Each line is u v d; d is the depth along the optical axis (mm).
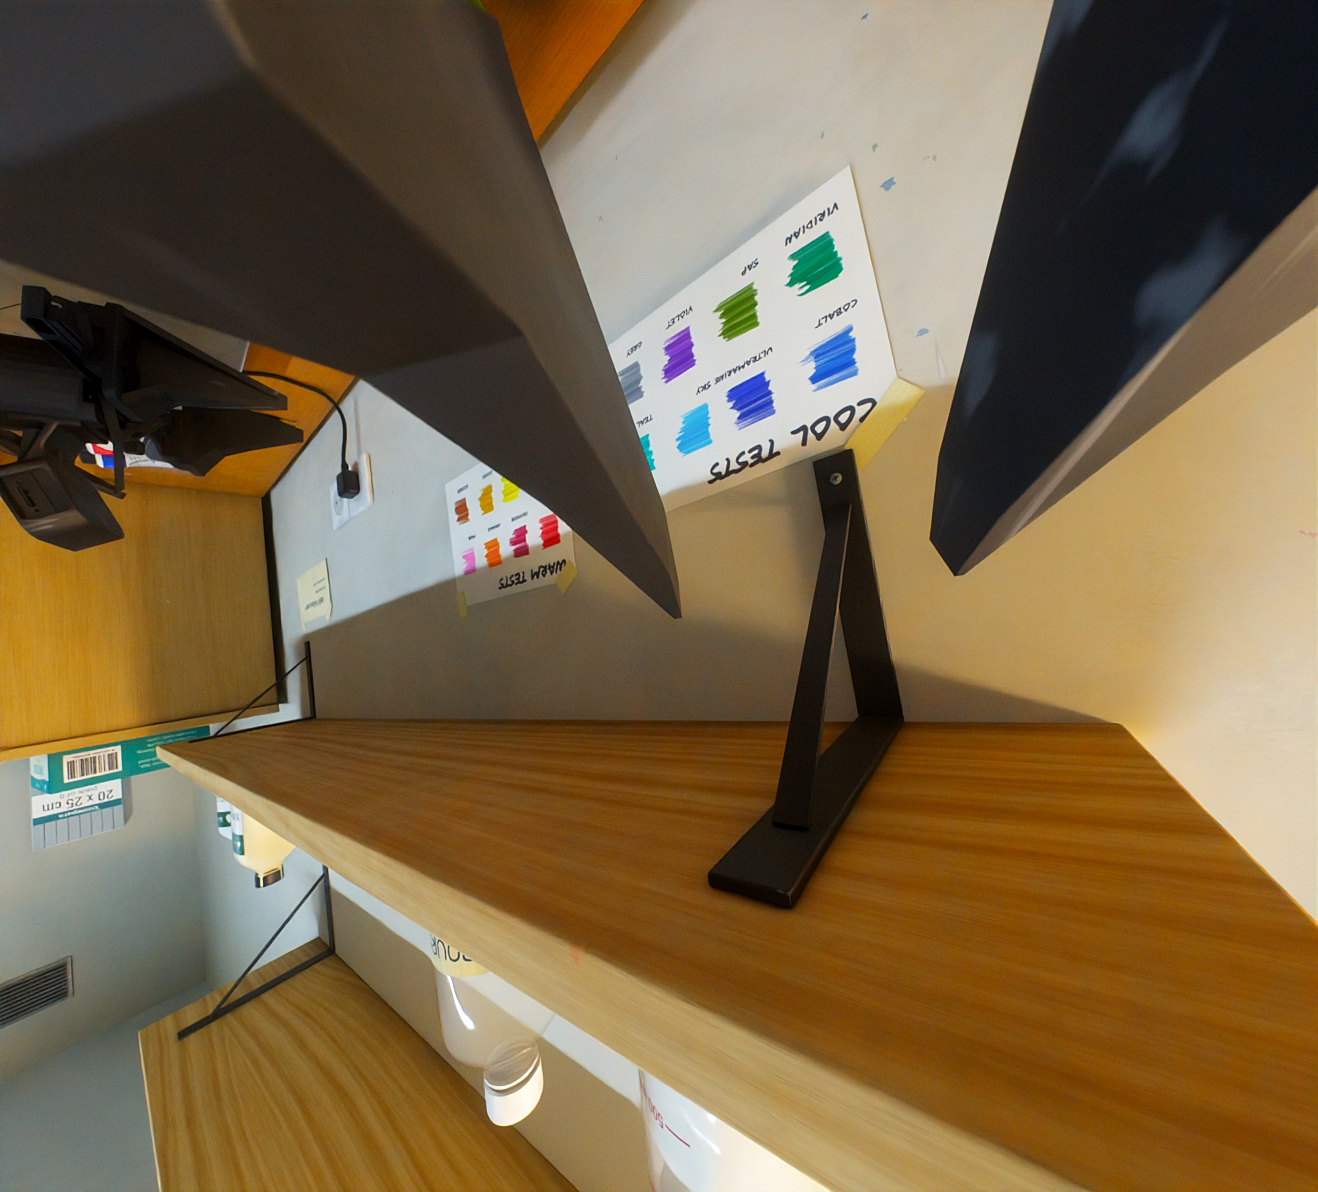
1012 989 77
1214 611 182
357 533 753
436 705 599
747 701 314
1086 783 147
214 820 1789
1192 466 185
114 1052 1733
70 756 908
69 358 253
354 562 765
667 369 344
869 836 134
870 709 261
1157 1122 56
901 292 247
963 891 104
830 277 268
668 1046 89
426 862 161
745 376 305
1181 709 189
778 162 288
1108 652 202
